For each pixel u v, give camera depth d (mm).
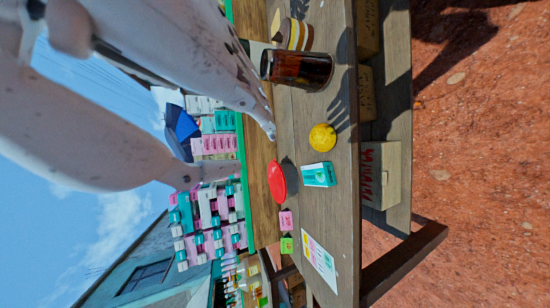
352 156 243
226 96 63
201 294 3345
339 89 251
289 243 534
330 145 266
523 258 384
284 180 393
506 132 405
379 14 544
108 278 3726
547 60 329
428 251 476
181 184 53
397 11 487
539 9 328
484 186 455
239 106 73
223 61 52
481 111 449
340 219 280
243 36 528
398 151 516
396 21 494
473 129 469
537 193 360
